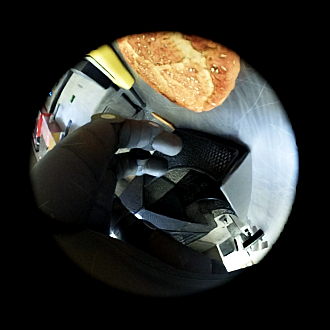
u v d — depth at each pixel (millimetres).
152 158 75
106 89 162
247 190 79
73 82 122
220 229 959
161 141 64
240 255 935
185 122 133
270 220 52
